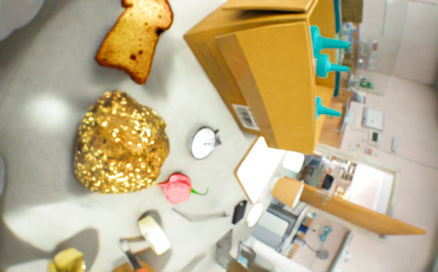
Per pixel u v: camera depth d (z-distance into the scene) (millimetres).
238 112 285
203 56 200
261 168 476
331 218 2054
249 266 454
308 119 183
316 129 270
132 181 152
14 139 83
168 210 253
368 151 2278
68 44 100
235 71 167
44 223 112
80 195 143
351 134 2620
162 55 175
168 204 250
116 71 143
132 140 144
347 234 1766
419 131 1920
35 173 103
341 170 4134
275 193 587
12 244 82
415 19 1531
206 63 210
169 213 256
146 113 169
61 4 80
